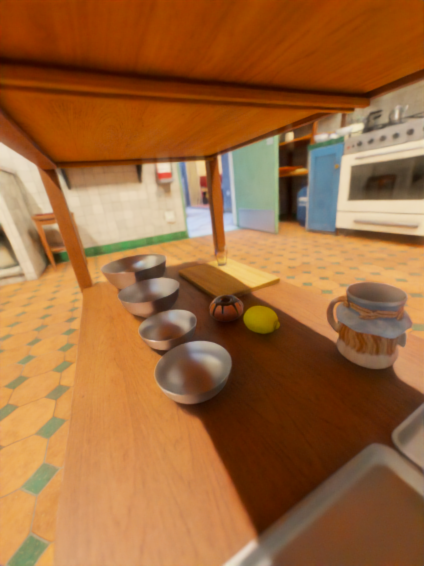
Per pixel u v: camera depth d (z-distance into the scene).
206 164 1.200
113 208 2.614
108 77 0.299
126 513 0.298
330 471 0.318
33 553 0.419
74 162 0.946
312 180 2.457
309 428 0.375
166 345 0.549
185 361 0.516
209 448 0.361
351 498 0.289
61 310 1.360
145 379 0.511
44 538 0.438
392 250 1.795
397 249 1.805
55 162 0.920
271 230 2.750
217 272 1.050
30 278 1.969
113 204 2.602
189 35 0.252
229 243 2.546
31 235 2.167
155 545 0.269
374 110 2.333
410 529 0.260
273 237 2.617
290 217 3.689
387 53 0.338
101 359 0.590
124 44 0.256
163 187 2.784
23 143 0.514
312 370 0.488
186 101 0.376
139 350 0.610
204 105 0.394
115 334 0.693
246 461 0.339
